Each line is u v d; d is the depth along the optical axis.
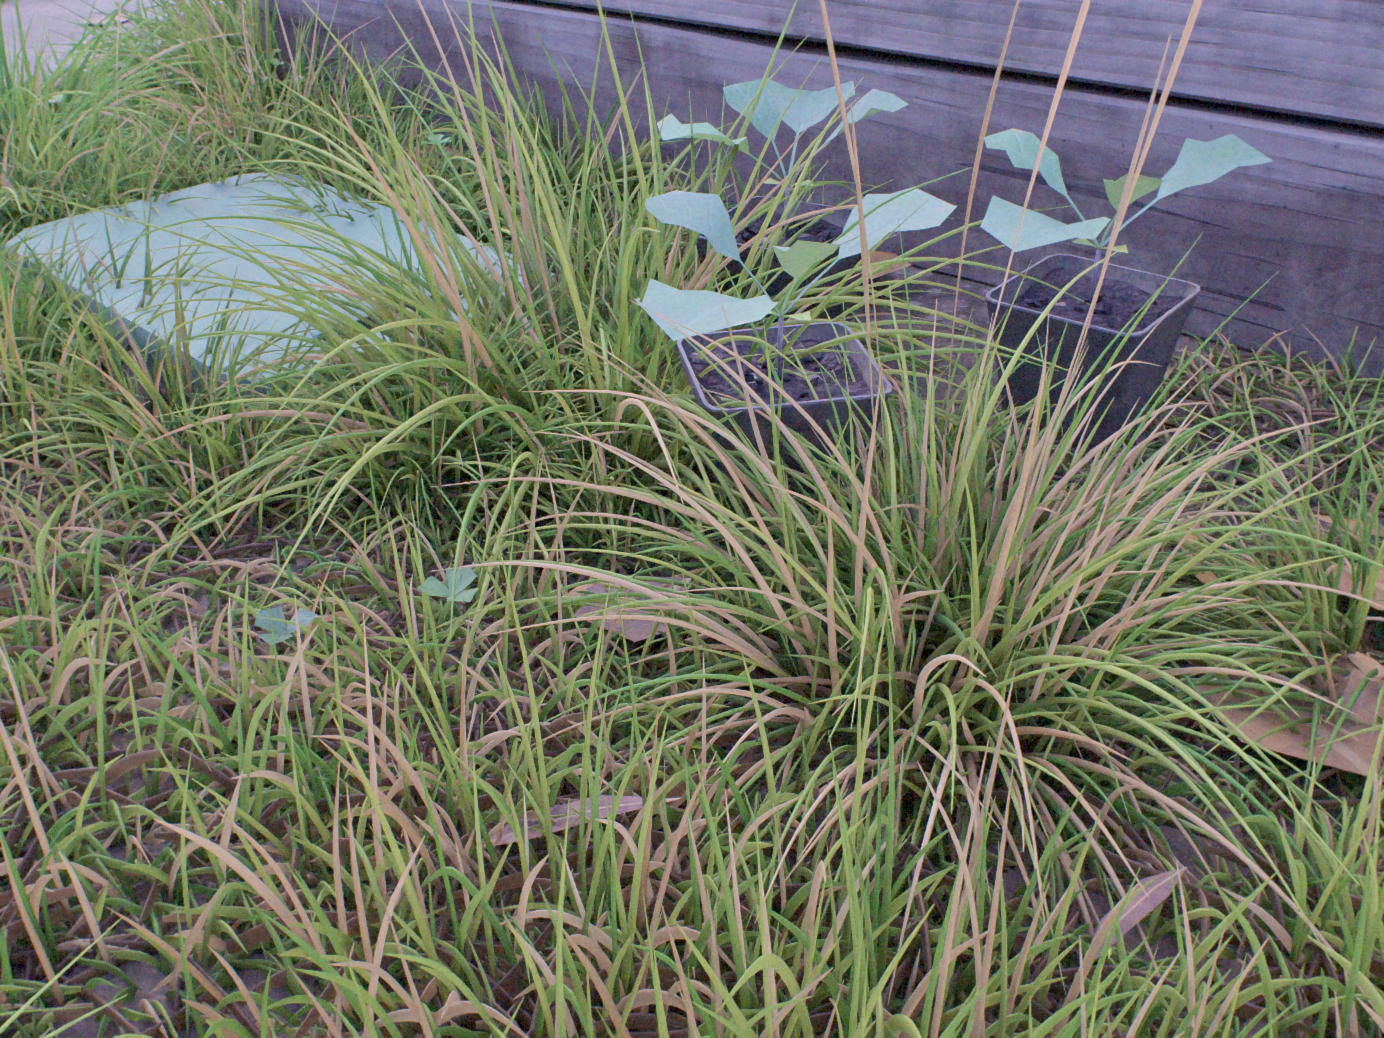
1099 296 0.756
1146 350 0.728
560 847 0.488
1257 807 0.465
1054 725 0.513
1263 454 0.676
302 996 0.400
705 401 0.645
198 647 0.607
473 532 0.658
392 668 0.448
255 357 0.809
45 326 0.843
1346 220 0.801
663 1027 0.364
